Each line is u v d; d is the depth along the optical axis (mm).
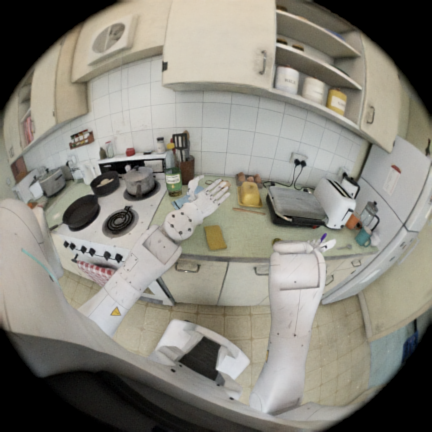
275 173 927
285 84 388
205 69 335
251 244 569
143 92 576
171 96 614
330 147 735
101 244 510
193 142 815
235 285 757
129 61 389
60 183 752
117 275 262
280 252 285
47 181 626
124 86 524
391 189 470
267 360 173
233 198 785
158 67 474
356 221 608
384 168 509
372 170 635
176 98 624
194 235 587
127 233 566
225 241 574
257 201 727
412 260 414
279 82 397
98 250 561
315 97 399
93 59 219
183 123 732
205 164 914
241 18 145
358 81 230
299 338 159
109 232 576
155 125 732
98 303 213
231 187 866
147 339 878
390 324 409
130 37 203
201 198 464
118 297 237
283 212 583
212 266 614
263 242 578
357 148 678
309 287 198
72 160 788
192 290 841
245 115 688
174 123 730
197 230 607
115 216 616
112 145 794
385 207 539
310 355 748
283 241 314
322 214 576
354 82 236
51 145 667
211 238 561
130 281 263
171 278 733
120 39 185
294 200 630
